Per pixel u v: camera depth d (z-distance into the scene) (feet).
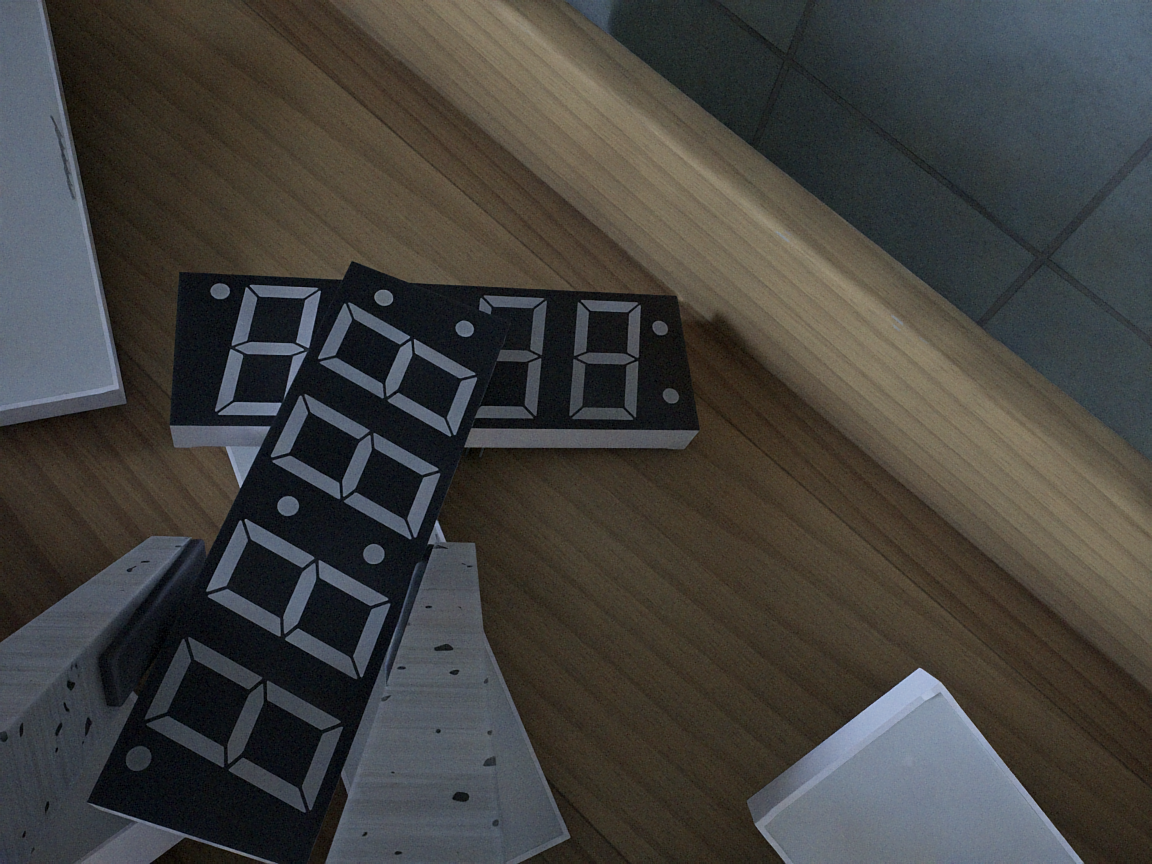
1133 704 0.568
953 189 0.990
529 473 0.588
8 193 0.573
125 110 0.661
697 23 1.095
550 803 0.493
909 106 0.962
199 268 0.620
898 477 0.606
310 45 0.697
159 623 0.440
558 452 0.595
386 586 0.466
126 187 0.638
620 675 0.547
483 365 0.528
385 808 0.297
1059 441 0.496
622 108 0.557
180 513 0.559
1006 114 0.891
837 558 0.585
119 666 0.401
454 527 0.571
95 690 0.395
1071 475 0.496
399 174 0.662
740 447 0.608
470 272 0.638
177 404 0.506
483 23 0.596
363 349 0.514
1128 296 0.925
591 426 0.560
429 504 0.488
